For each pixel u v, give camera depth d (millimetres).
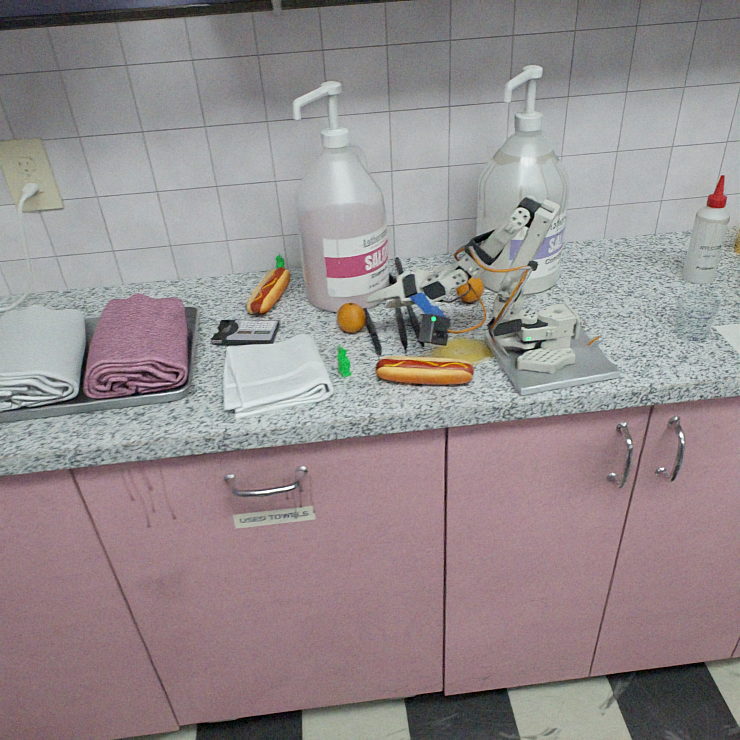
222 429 996
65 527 1088
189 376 1063
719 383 1032
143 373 1061
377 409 1015
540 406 1021
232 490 1039
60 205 1263
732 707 1539
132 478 1044
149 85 1167
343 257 1171
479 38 1179
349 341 1165
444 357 1112
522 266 950
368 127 1246
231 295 1314
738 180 1383
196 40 1135
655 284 1267
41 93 1156
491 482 1131
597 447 1110
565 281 1293
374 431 1015
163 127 1208
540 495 1161
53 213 1275
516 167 1145
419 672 1433
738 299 1210
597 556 1273
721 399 1079
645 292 1246
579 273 1315
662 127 1304
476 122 1261
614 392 1021
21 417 1028
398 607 1298
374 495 1120
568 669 1488
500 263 1229
